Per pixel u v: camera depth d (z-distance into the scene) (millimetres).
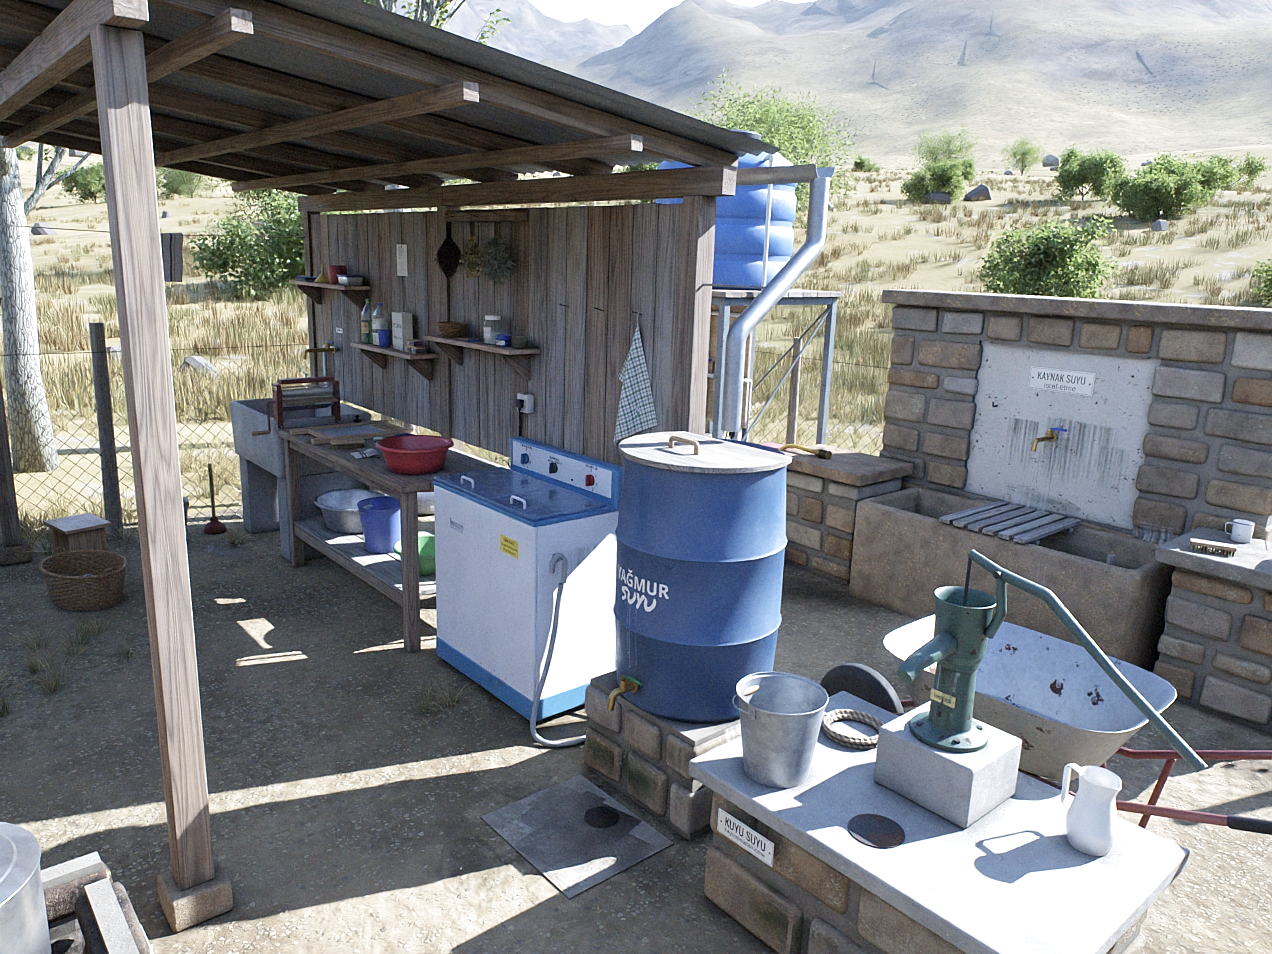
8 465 5124
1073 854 2215
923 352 5282
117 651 4112
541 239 3996
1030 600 4332
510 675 3661
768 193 5416
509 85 2671
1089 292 20590
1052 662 3089
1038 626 4318
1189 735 3714
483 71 2622
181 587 2327
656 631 2898
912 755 2384
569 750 3448
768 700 2607
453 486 3864
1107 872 2153
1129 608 3991
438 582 4046
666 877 2759
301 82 2986
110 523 5183
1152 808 2408
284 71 2919
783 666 4224
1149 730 3744
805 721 2384
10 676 3882
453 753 3401
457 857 2818
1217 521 4224
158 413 2210
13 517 5189
